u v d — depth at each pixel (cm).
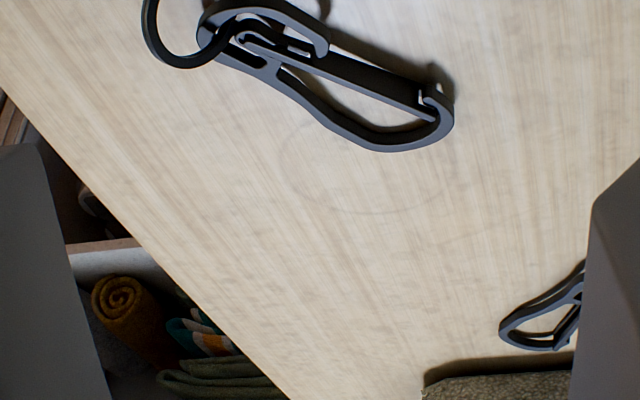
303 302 32.8
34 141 136.4
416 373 38.8
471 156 23.7
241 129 23.4
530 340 34.1
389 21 19.3
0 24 20.0
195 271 31.1
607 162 23.4
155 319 119.5
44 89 22.3
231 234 28.5
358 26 19.6
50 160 140.8
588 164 23.6
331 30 19.8
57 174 142.6
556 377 36.0
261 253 29.5
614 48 19.3
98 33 20.3
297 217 27.2
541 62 20.1
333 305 32.8
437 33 19.6
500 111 21.9
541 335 34.3
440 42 19.8
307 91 21.2
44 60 21.2
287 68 21.0
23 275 7.4
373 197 25.9
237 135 23.6
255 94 22.0
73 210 146.5
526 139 22.8
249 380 104.6
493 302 31.7
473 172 24.4
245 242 28.9
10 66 21.5
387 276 30.4
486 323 33.5
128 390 145.5
